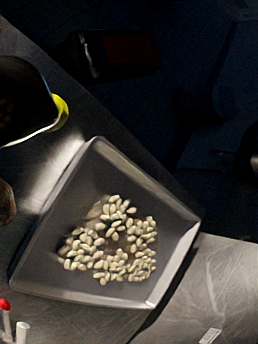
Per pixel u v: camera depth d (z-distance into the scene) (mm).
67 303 375
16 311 305
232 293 504
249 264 531
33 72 203
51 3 1126
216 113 1829
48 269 345
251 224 1307
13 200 284
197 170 1751
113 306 407
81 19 1306
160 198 503
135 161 452
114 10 1467
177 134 2074
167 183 524
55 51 976
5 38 260
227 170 1633
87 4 1287
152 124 1848
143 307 472
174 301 576
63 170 355
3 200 269
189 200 591
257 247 548
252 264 526
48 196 342
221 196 1541
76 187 369
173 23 1941
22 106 260
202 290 556
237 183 1528
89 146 342
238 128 1792
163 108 1919
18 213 312
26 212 320
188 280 598
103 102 1521
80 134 368
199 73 2261
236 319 441
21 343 273
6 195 273
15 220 310
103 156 396
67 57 935
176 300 575
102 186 403
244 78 2092
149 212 489
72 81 346
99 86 1485
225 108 1750
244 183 1497
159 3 1790
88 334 412
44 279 340
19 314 308
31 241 294
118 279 441
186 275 611
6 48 266
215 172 1681
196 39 2215
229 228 1375
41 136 326
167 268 547
